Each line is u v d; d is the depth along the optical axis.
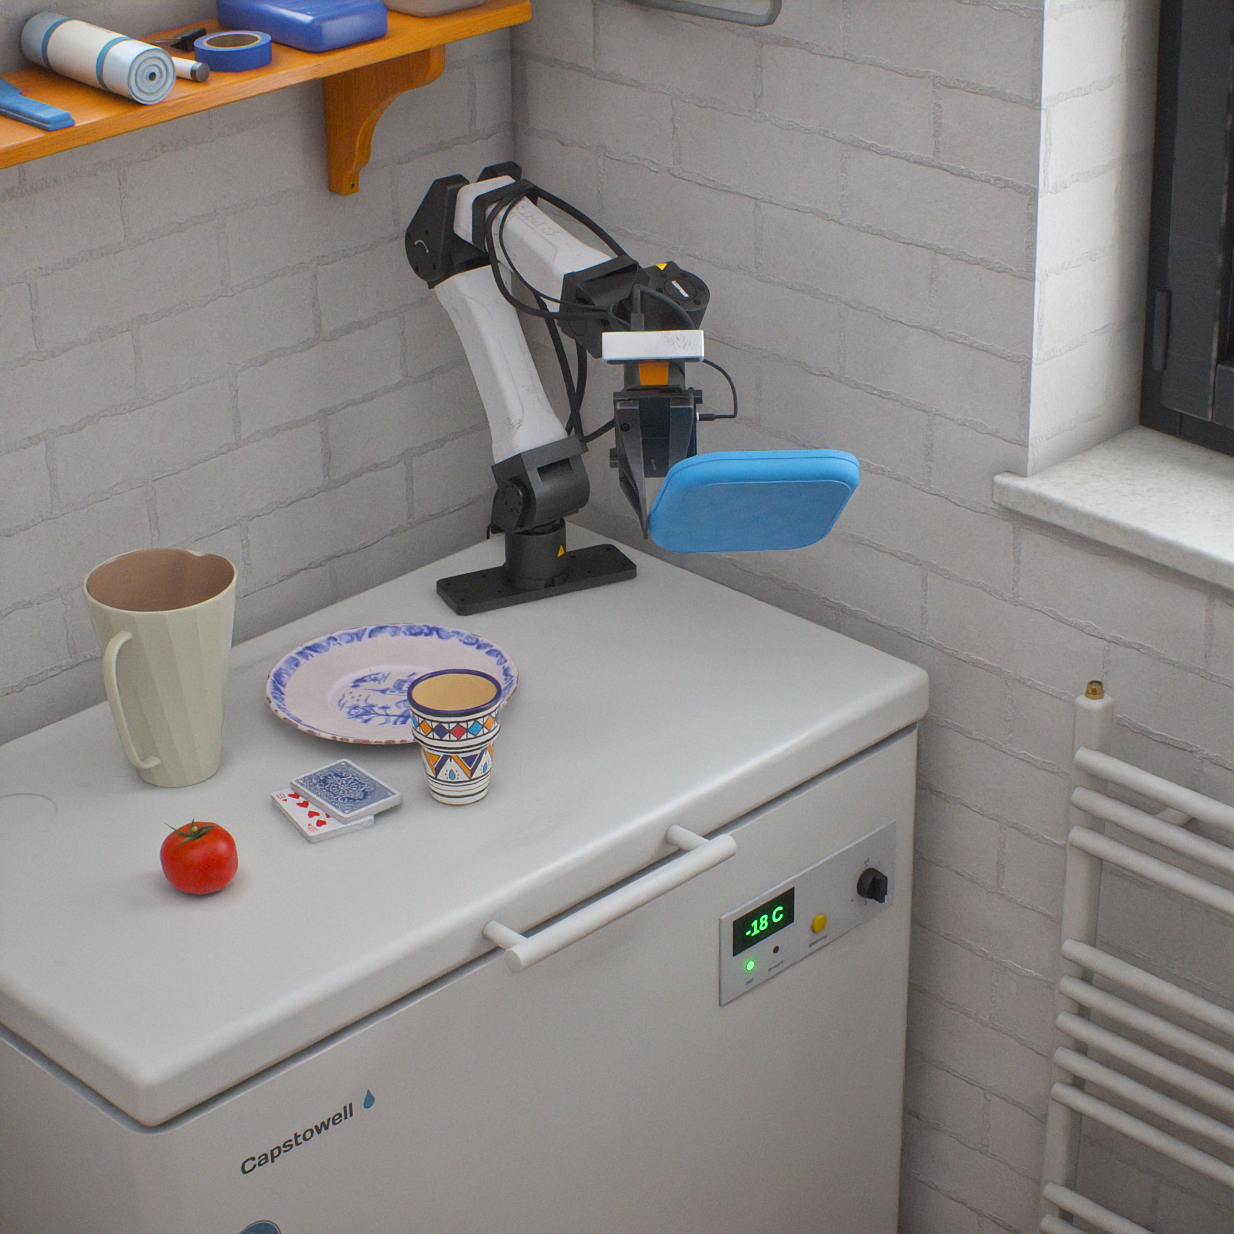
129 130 2.476
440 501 3.177
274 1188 2.373
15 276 2.681
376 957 2.375
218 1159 2.314
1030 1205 3.047
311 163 2.894
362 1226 2.468
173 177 2.776
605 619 2.912
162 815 2.581
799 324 2.863
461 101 3.011
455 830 2.549
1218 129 2.601
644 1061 2.679
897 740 2.810
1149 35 2.634
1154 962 2.798
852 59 2.693
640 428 2.626
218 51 2.560
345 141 2.874
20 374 2.721
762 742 2.679
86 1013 2.301
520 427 2.885
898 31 2.640
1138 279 2.744
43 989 2.333
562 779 2.626
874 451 2.847
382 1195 2.474
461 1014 2.472
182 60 2.548
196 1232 2.322
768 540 2.644
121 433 2.831
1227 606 2.586
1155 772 2.715
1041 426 2.703
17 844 2.540
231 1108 2.307
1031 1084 2.984
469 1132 2.530
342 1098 2.398
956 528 2.801
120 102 2.494
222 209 2.832
